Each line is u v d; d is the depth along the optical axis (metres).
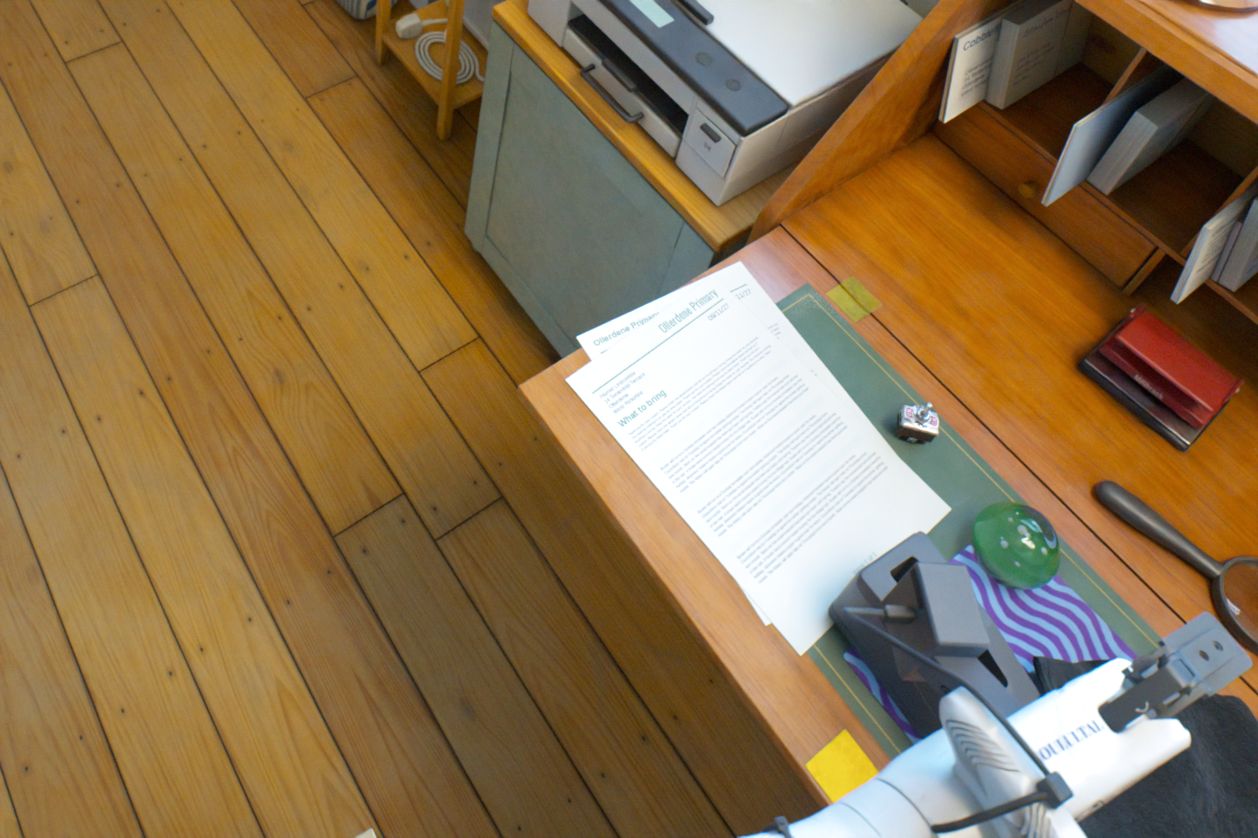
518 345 1.963
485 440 1.838
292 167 2.216
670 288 1.519
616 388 1.112
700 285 1.201
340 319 1.982
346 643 1.612
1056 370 1.150
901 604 0.708
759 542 1.012
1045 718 0.623
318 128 2.290
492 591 1.672
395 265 2.067
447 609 1.651
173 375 1.892
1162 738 0.615
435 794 1.488
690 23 1.445
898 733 0.910
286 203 2.153
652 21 1.444
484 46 2.312
